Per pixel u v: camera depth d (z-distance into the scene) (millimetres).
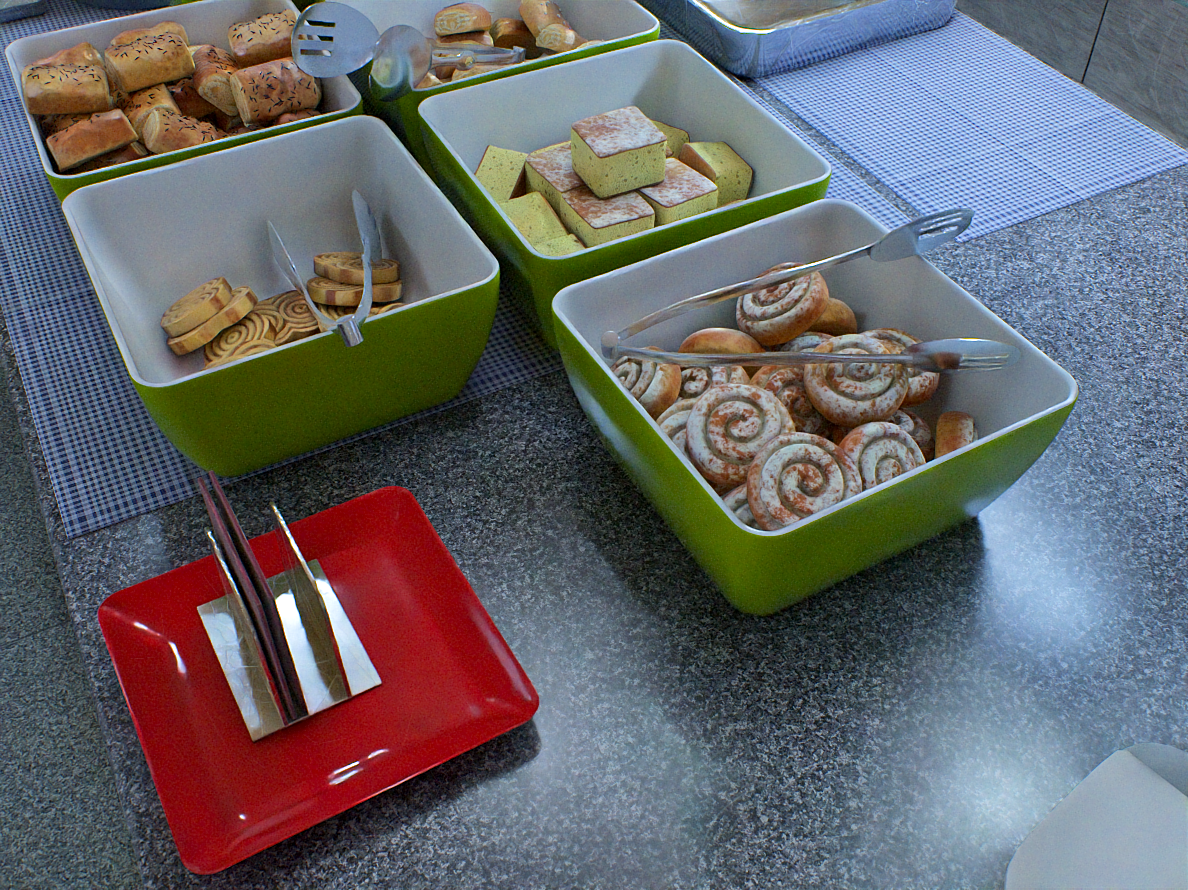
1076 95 1219
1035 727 707
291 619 754
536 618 764
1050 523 819
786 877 643
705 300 807
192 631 752
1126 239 1048
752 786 681
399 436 880
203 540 810
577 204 936
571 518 823
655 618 764
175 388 742
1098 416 892
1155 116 2482
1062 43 2635
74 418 892
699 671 736
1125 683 729
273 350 762
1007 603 771
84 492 839
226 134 1001
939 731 706
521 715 694
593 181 938
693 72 1045
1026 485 844
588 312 828
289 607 761
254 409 787
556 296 802
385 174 978
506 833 662
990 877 643
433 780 684
